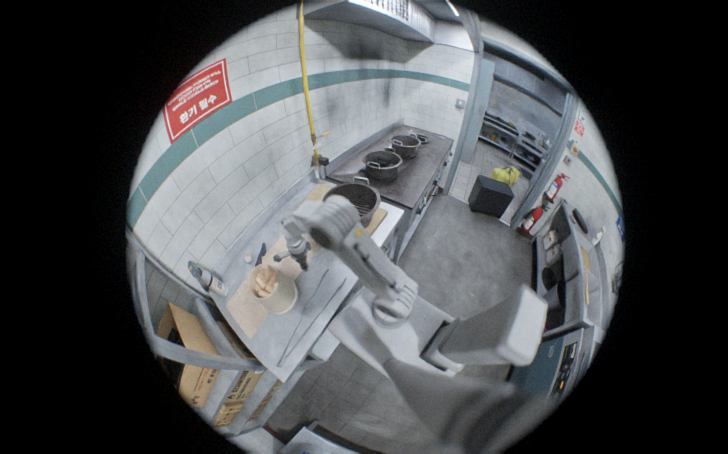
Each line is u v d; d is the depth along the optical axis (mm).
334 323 519
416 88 1344
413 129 1623
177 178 314
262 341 512
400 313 367
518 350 141
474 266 1643
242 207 694
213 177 481
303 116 743
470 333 278
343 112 977
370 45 700
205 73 153
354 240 301
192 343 269
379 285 337
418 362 438
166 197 289
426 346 505
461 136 1522
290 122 698
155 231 266
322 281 672
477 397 51
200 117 280
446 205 2129
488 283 1527
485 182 1785
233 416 367
